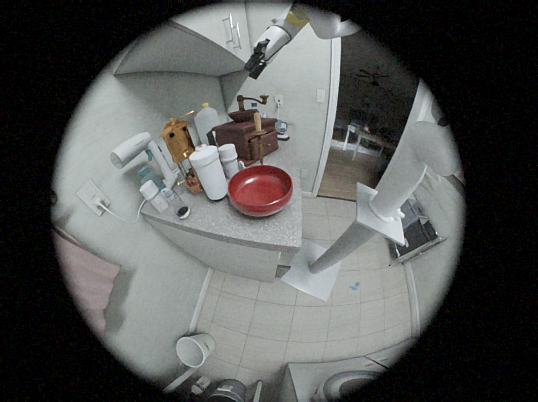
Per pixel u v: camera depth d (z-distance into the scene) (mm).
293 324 646
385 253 840
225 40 192
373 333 376
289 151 482
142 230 370
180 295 565
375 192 336
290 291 844
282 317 700
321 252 1024
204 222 273
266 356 471
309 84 570
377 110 2690
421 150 84
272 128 427
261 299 824
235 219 272
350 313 589
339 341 447
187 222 277
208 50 205
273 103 772
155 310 348
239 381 298
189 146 252
